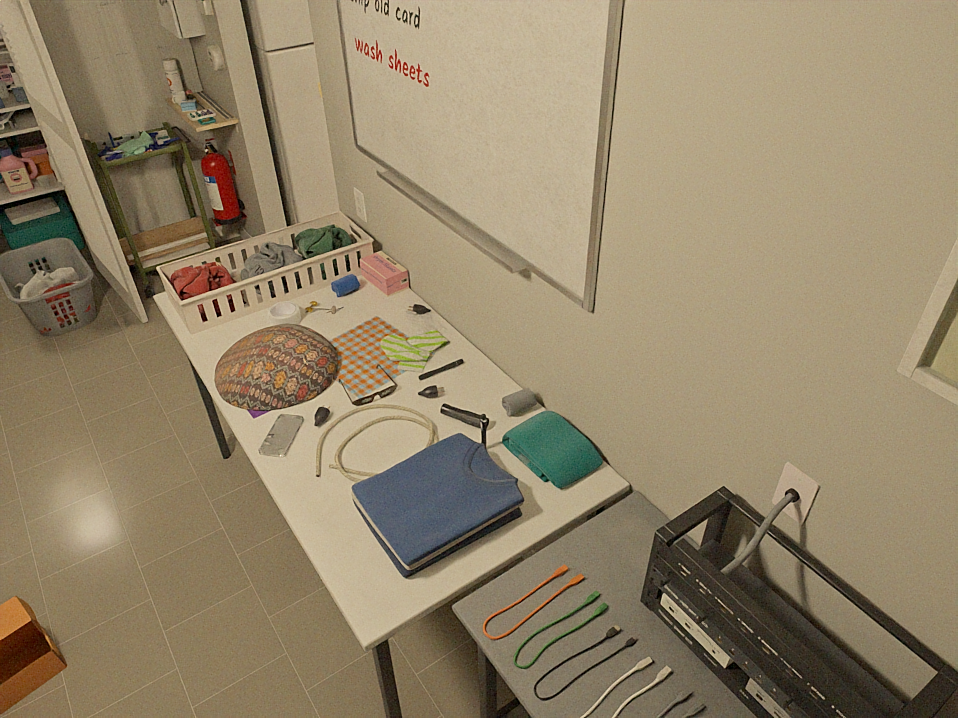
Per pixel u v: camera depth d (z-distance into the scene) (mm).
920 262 1003
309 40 3487
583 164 1505
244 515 2752
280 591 2491
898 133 963
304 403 2064
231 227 4396
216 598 2473
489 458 1821
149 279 4076
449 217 2044
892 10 913
